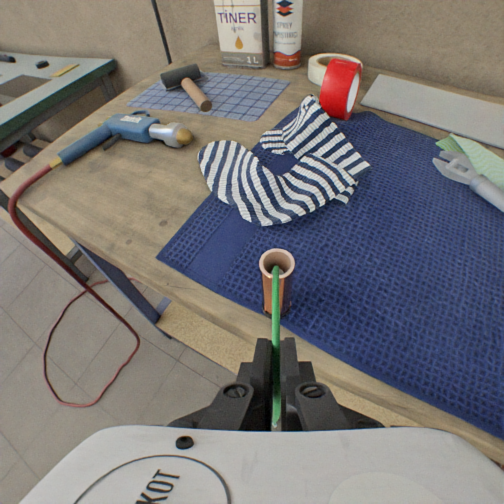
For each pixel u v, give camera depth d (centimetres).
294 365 10.4
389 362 22.9
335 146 37.3
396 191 34.2
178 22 72.9
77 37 95.4
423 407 20.7
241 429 7.5
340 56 53.9
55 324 118.2
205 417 7.8
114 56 94.9
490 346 22.5
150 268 30.4
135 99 55.3
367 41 55.5
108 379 104.5
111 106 55.1
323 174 33.6
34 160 46.2
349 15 53.0
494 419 19.2
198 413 8.8
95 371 106.4
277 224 32.3
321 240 30.6
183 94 54.1
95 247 33.1
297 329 25.3
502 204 29.6
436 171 36.2
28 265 140.5
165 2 69.5
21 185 39.4
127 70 97.9
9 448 90.0
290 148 37.3
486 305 24.7
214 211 34.1
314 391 9.2
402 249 29.3
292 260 20.1
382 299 26.3
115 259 31.7
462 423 19.6
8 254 146.5
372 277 27.7
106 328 117.3
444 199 33.1
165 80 52.8
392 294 26.5
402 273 27.6
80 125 51.8
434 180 35.1
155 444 5.7
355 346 24.0
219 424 7.4
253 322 26.3
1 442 91.2
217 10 51.2
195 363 107.3
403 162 37.4
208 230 32.5
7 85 92.5
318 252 29.8
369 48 56.4
